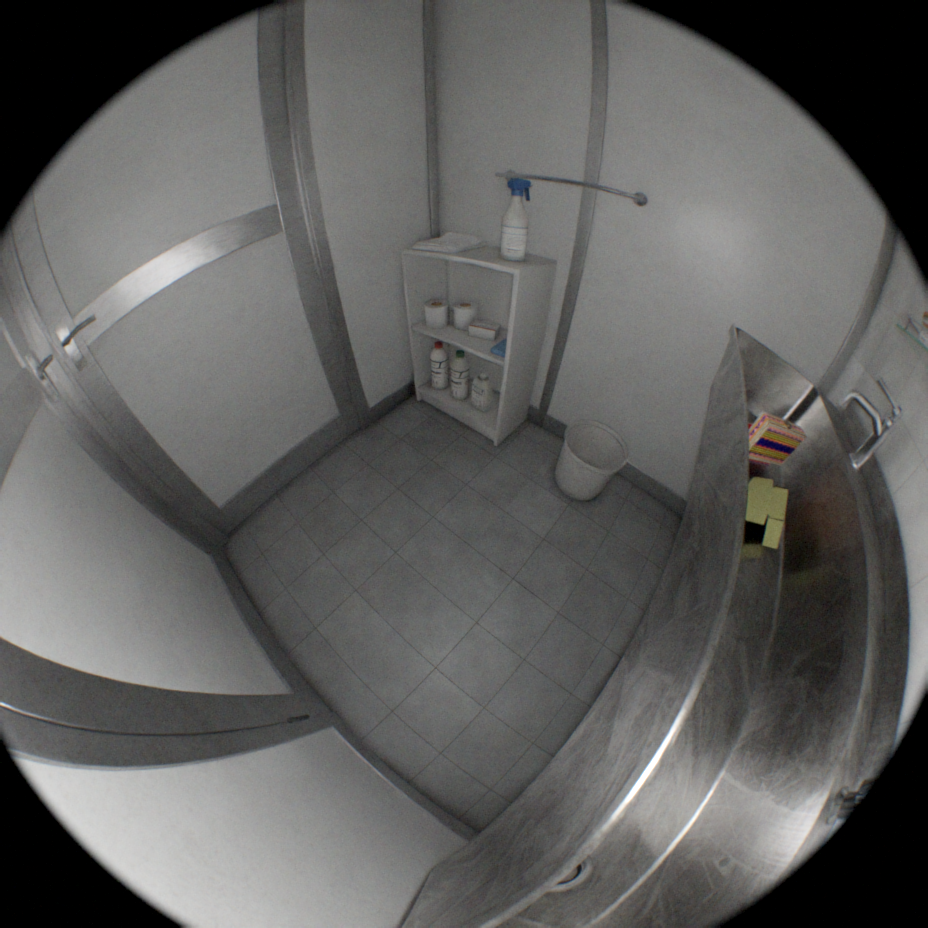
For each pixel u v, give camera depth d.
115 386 0.478
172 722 0.220
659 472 1.103
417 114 0.532
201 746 0.229
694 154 0.279
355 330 1.069
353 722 0.728
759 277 0.405
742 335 0.480
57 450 0.263
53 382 0.262
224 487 0.994
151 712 0.198
